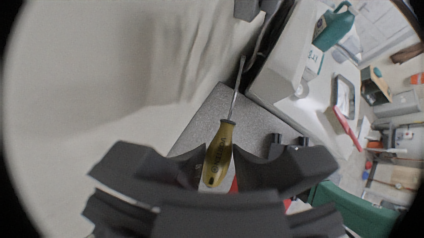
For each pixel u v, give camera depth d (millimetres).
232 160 353
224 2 154
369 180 729
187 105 303
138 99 133
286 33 260
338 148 308
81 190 78
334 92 370
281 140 354
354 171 882
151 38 98
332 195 102
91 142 85
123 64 87
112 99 94
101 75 71
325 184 131
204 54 220
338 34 273
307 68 324
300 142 332
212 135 380
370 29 579
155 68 131
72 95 52
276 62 236
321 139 331
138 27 78
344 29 237
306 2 311
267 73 253
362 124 643
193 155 79
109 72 77
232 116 391
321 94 375
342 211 70
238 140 369
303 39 251
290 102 380
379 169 647
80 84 56
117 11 53
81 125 68
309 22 272
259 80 304
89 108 72
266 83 293
